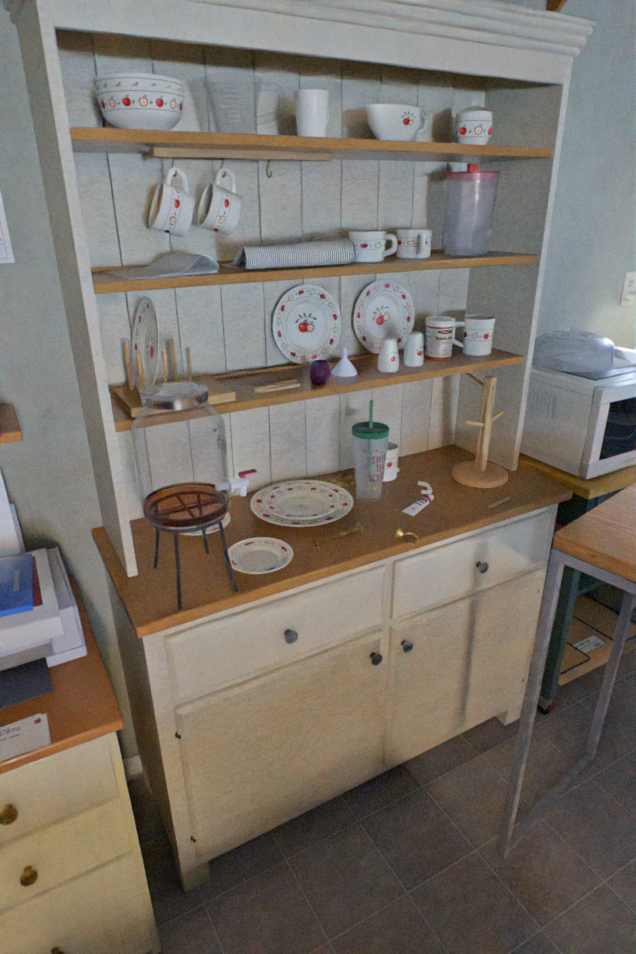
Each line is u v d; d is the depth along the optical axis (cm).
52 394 134.3
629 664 227.3
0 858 106.8
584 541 116.9
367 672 153.2
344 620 142.3
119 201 125.7
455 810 173.3
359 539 143.3
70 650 120.6
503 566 165.1
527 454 186.4
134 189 126.2
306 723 148.9
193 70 123.5
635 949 140.0
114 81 101.5
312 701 147.1
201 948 141.3
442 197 163.1
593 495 168.5
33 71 102.1
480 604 166.2
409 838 165.7
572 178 184.7
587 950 140.0
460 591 159.8
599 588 238.5
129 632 136.5
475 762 188.2
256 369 154.2
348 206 150.9
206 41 100.4
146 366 129.2
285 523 146.7
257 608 129.0
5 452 133.8
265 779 149.1
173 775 136.3
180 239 134.3
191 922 146.5
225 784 142.7
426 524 149.7
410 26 115.3
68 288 118.1
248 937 143.4
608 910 147.9
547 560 178.0
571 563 119.1
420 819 170.8
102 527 149.8
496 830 167.5
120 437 143.9
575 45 134.7
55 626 106.8
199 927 145.5
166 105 105.1
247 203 138.6
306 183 143.6
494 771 185.1
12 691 109.7
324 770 159.2
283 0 103.2
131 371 139.5
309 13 105.9
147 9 94.9
